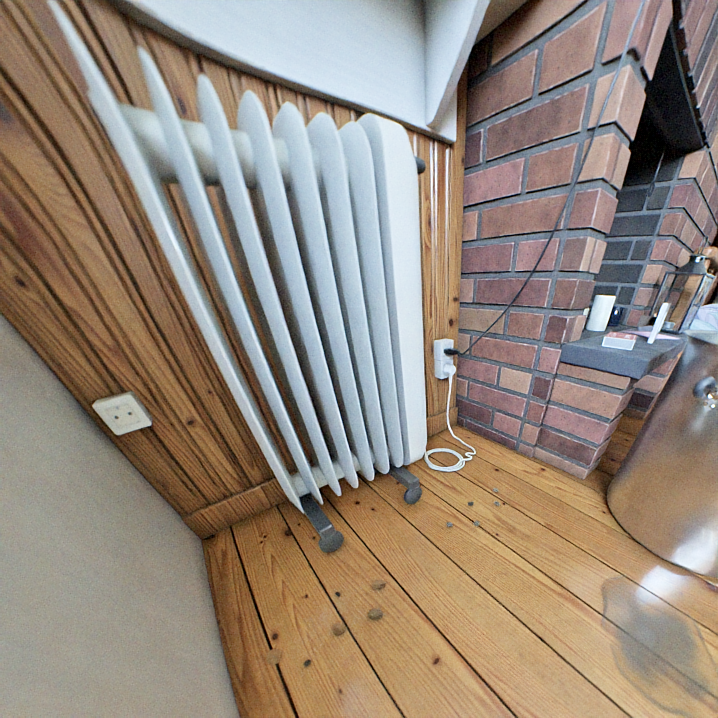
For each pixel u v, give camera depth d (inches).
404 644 15.16
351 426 18.68
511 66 14.93
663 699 12.59
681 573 18.43
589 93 13.37
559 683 13.44
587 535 21.51
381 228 12.95
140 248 11.77
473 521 23.00
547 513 23.61
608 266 34.41
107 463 13.14
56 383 11.59
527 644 15.05
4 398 8.04
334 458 20.48
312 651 14.80
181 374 15.75
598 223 17.10
